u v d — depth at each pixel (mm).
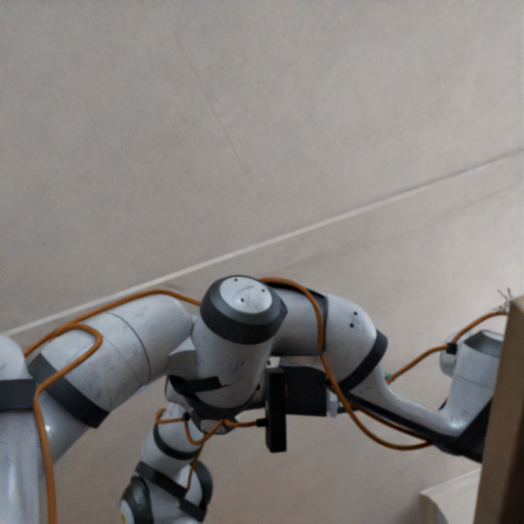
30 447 593
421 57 2732
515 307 385
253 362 775
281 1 2382
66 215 2626
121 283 2937
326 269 3329
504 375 424
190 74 2433
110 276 2891
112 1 2189
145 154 2575
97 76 2323
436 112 2937
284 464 4336
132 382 732
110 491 3867
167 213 2784
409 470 4955
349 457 4557
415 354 4058
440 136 3032
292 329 841
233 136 2659
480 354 870
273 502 4584
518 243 3710
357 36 2572
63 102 2340
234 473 4201
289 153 2805
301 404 1021
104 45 2266
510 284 3926
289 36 2474
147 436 1330
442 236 3466
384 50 2651
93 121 2420
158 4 2243
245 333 741
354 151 2917
